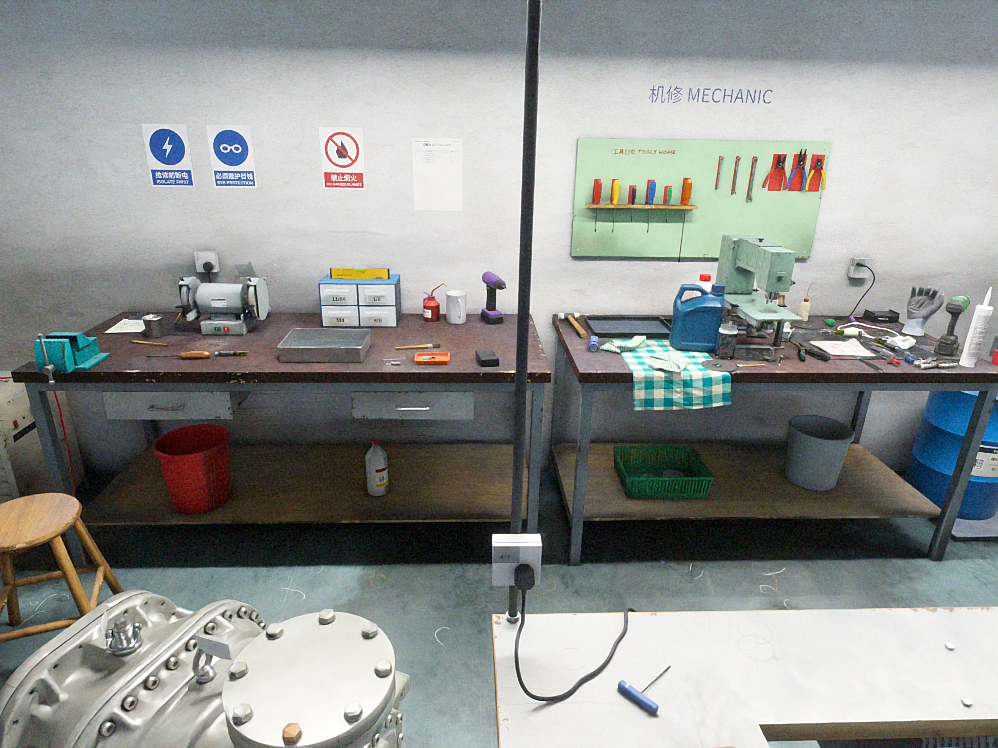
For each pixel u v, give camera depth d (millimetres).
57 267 2772
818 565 2577
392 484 2729
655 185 2692
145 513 2495
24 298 2815
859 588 2451
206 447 2644
